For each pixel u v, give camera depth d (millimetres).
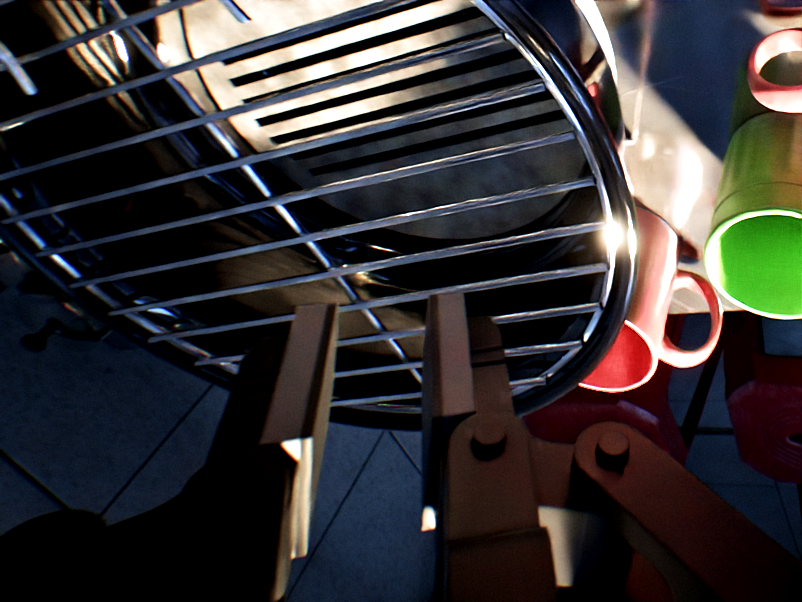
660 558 92
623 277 218
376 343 313
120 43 286
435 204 329
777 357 1088
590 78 226
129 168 295
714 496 100
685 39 411
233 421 106
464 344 124
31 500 658
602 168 201
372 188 330
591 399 1174
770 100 329
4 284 529
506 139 299
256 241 327
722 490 2064
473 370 124
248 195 328
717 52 412
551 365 258
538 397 263
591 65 230
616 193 198
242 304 309
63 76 268
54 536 79
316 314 126
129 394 754
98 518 83
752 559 91
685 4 399
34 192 264
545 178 307
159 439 777
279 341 124
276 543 84
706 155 457
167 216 304
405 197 329
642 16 408
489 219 328
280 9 282
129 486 742
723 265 391
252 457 94
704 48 412
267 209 331
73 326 712
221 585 78
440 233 339
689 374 1801
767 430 1117
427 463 110
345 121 353
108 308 285
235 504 88
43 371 683
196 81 308
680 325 1297
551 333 267
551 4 219
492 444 100
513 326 297
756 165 380
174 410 796
